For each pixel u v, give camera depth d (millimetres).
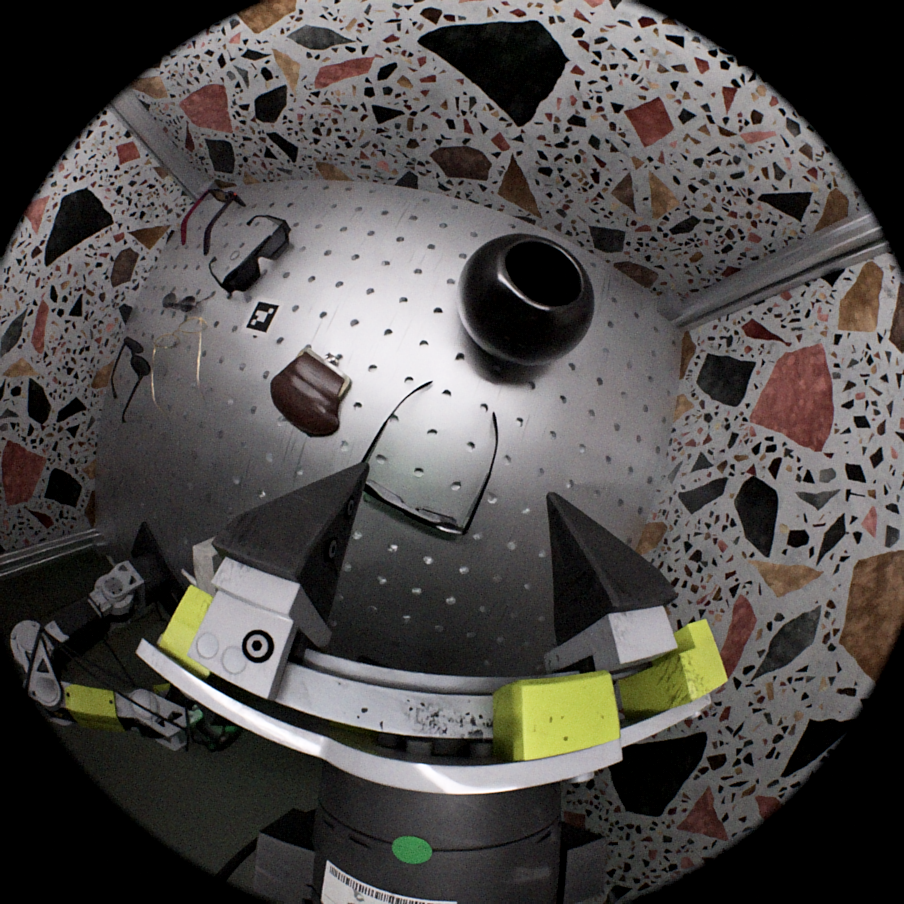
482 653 341
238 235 292
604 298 342
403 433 326
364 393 321
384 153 241
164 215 215
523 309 213
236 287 277
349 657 326
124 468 283
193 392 298
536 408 337
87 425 232
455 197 319
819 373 95
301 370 297
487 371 331
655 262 282
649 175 151
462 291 243
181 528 300
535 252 261
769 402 174
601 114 102
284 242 291
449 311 326
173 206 220
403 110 158
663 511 328
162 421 293
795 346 127
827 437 87
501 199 299
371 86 115
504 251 206
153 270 271
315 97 118
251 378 307
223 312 298
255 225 298
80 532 210
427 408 327
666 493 333
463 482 332
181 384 295
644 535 350
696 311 288
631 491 352
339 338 316
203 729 122
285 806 192
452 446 330
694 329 325
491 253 211
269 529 57
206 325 288
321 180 300
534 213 306
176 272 281
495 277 210
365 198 310
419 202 317
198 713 133
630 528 354
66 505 175
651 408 352
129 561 227
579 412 342
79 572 242
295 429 315
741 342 221
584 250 339
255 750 332
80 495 221
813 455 105
